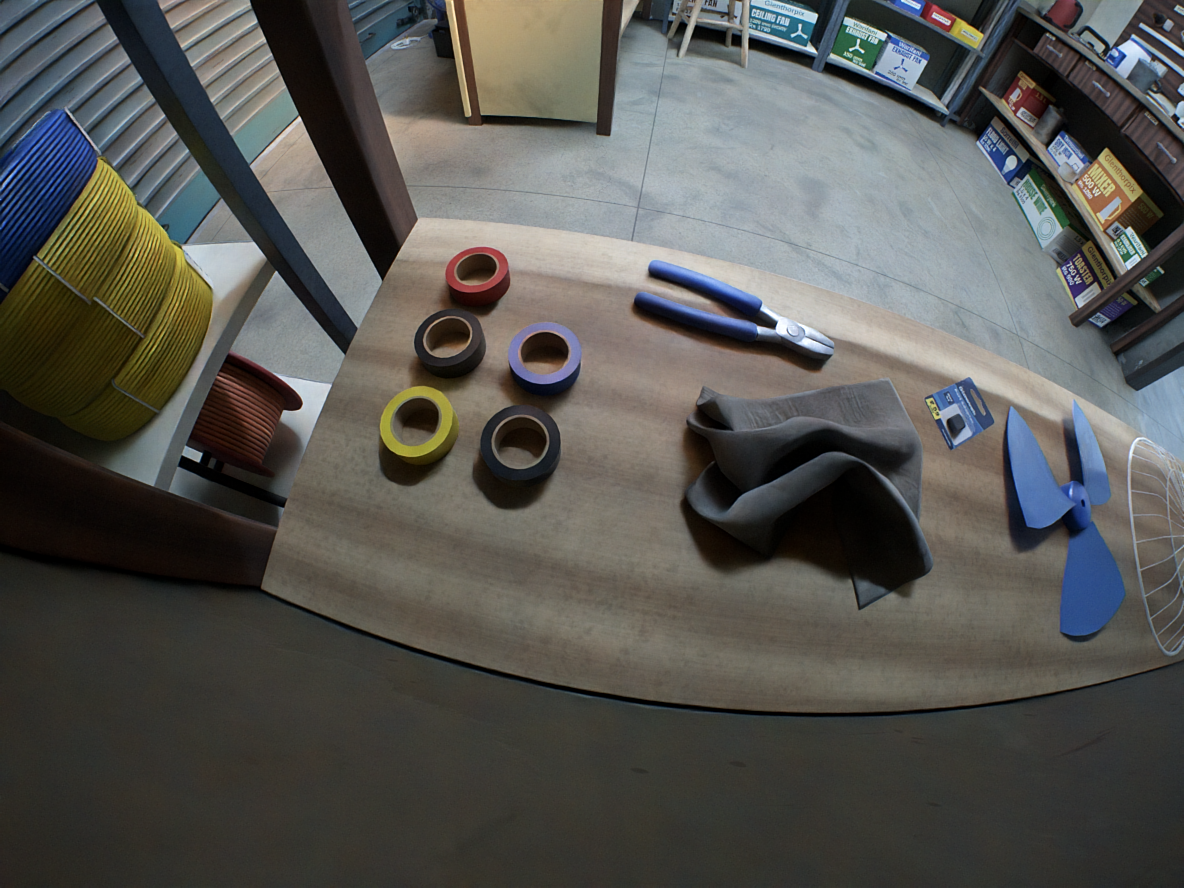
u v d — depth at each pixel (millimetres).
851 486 267
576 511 270
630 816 92
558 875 61
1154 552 244
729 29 1384
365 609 244
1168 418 834
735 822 90
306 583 247
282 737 85
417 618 243
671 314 316
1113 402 831
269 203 271
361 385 300
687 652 239
